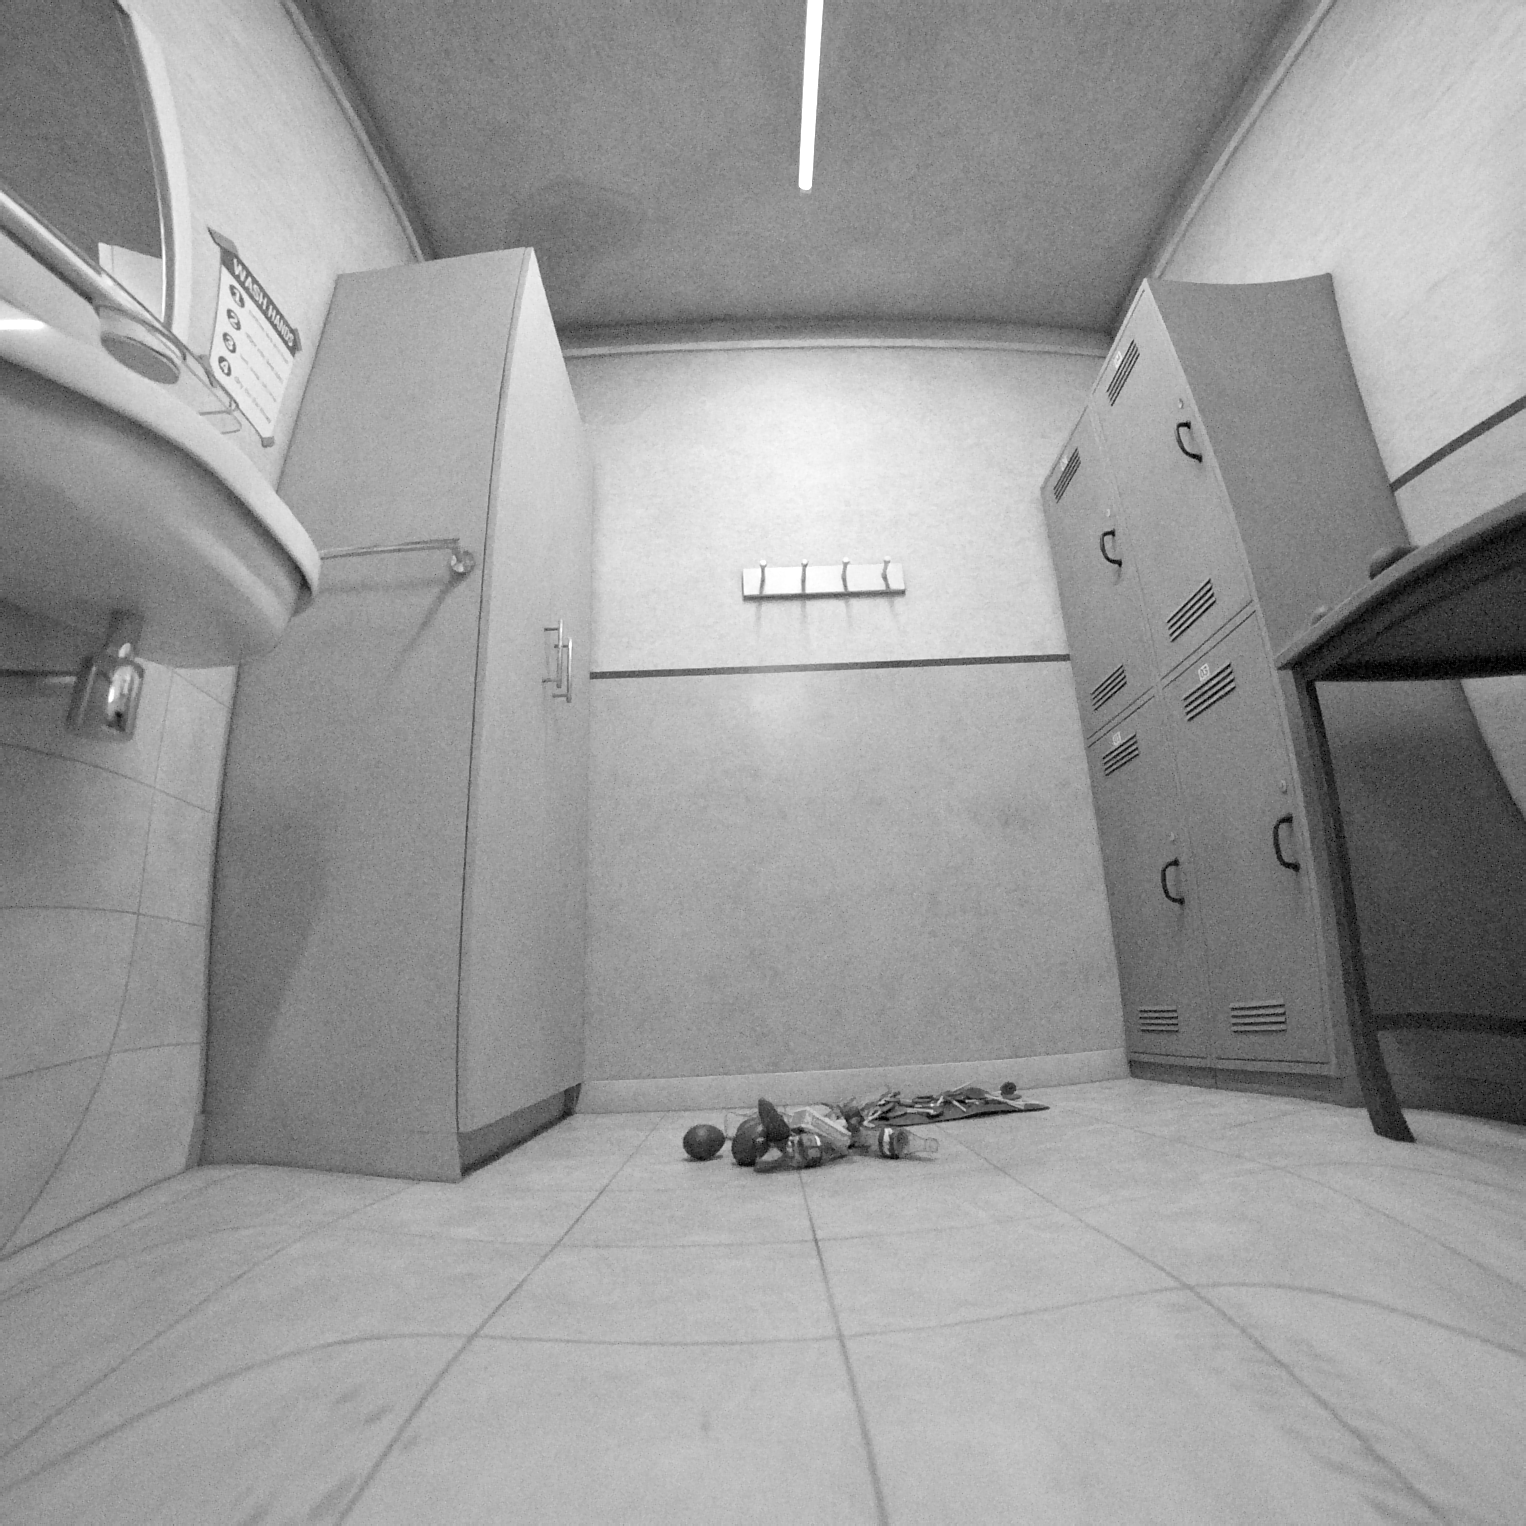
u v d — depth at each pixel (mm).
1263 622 1394
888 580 2409
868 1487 378
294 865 1295
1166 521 1735
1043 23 1808
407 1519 402
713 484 2519
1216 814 1601
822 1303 652
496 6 1741
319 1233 812
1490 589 953
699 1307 653
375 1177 1149
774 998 2083
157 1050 1078
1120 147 2037
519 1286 694
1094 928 2144
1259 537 1444
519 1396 471
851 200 2215
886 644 2371
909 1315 603
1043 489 2477
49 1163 964
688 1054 2042
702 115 1913
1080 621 2256
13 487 642
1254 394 1554
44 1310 774
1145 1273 614
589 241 2320
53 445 647
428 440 1534
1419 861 1267
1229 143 1978
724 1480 386
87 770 984
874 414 2603
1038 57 1850
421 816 1322
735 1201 1058
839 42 1783
